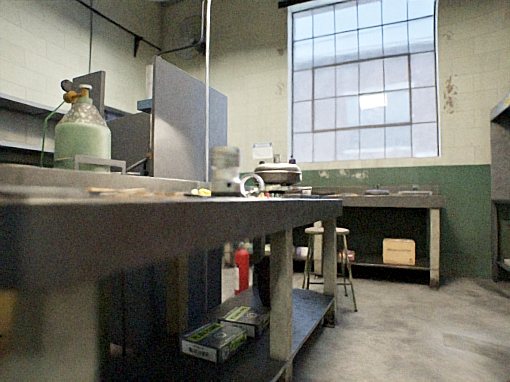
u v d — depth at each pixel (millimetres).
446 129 3573
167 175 1709
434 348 1796
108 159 1365
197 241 677
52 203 393
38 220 377
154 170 1620
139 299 1678
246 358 1309
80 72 3949
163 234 582
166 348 1385
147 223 546
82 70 3974
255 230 942
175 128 1772
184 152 1843
